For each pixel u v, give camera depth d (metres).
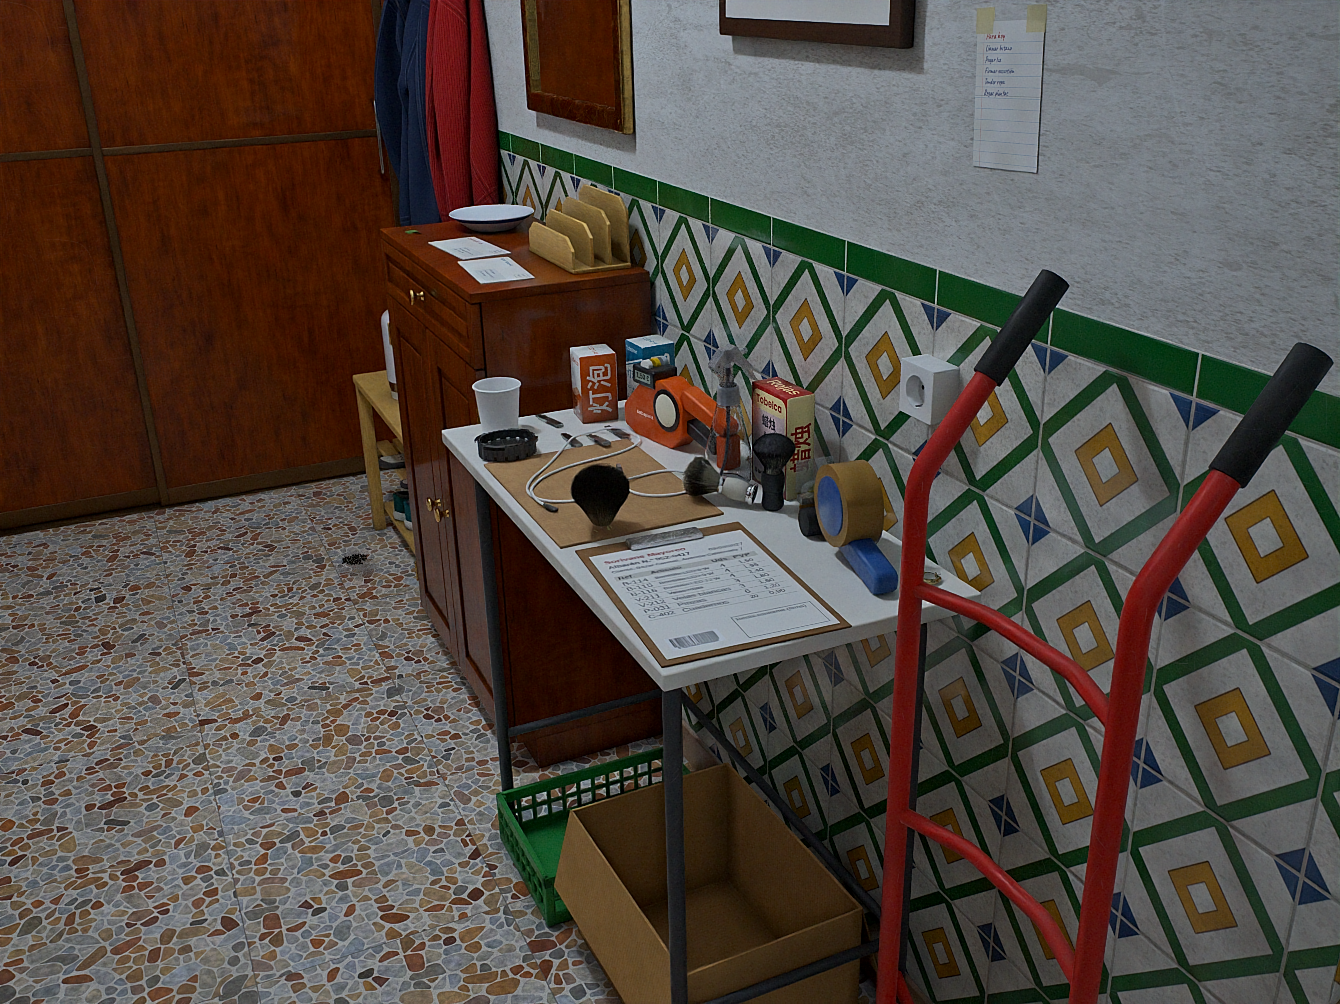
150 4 3.309
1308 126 1.010
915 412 1.516
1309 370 0.975
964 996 1.733
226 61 3.432
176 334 3.620
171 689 2.809
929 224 1.486
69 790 2.466
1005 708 1.523
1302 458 1.071
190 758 2.559
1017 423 1.405
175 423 3.704
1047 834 1.494
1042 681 1.449
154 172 3.451
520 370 2.190
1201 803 1.254
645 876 2.096
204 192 3.522
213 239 3.574
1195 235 1.133
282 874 2.222
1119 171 1.201
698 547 1.628
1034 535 1.413
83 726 2.677
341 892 2.175
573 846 1.963
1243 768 1.195
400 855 2.263
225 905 2.151
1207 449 1.164
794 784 2.102
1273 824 1.174
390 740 2.603
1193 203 1.128
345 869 2.231
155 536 3.583
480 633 2.498
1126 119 1.181
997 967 1.644
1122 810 1.069
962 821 1.656
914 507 1.255
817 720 1.982
